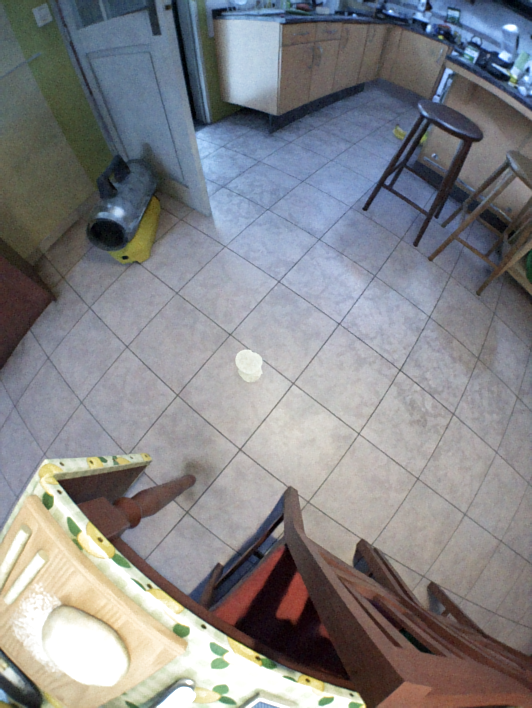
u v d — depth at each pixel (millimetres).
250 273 1230
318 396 1074
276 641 433
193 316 1167
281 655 305
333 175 1450
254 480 980
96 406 1048
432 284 1235
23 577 201
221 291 1203
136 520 456
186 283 1215
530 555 816
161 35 447
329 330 1154
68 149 998
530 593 734
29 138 767
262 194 1386
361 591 391
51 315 1172
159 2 321
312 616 451
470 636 342
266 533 753
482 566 833
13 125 644
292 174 1443
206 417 1046
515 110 698
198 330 1149
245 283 1215
